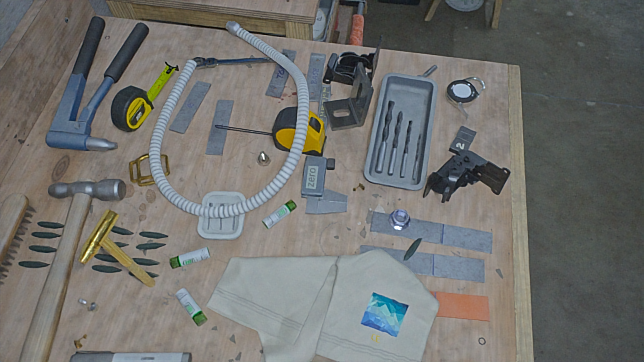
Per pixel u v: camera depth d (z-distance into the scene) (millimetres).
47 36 705
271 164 669
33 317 546
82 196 621
